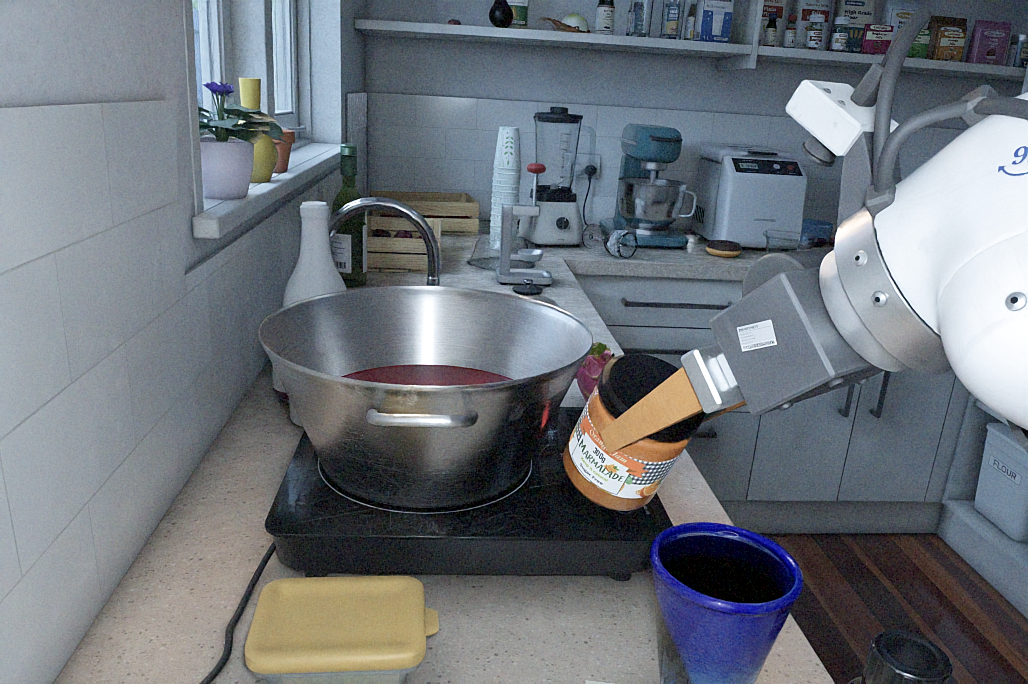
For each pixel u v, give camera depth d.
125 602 0.634
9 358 0.479
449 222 2.318
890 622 2.077
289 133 1.265
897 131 0.283
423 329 0.883
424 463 0.647
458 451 0.644
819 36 2.266
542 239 2.202
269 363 1.193
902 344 0.295
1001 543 2.178
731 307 0.341
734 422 2.293
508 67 2.481
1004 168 0.251
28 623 0.507
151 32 0.709
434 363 0.883
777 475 2.362
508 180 2.079
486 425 0.634
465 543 0.655
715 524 0.549
